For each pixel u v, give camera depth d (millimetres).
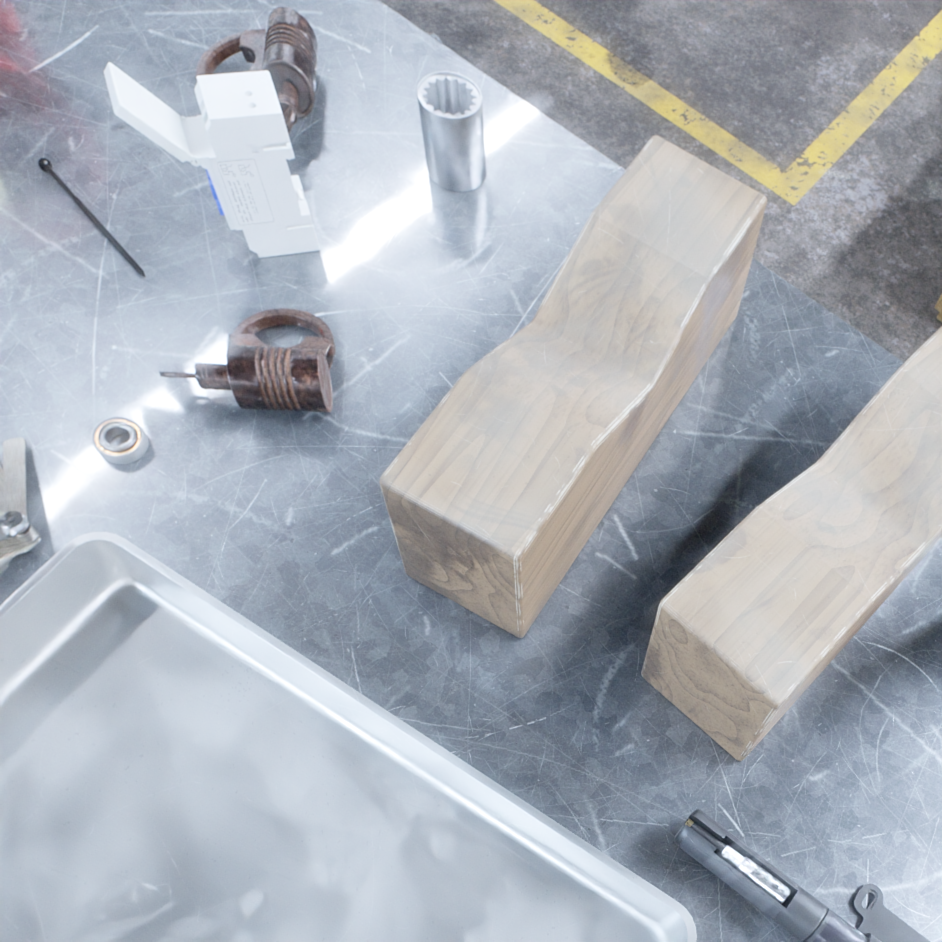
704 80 1901
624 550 528
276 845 443
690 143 1838
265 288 542
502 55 1824
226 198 506
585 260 485
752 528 441
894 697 529
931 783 516
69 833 429
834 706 520
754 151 1861
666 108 1856
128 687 454
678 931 442
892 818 505
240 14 604
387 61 613
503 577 440
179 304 528
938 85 2023
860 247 1830
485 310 564
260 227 529
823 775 506
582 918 458
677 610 421
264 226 530
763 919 475
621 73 1865
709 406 571
